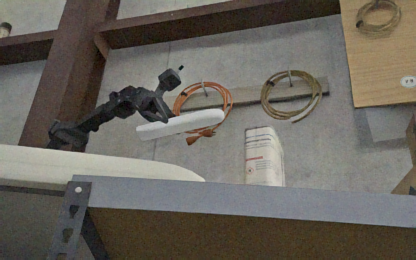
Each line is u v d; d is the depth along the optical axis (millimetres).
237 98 2145
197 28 2433
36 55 2681
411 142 1417
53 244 688
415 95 1694
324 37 2273
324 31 2297
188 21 2396
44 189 828
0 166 785
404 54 1807
